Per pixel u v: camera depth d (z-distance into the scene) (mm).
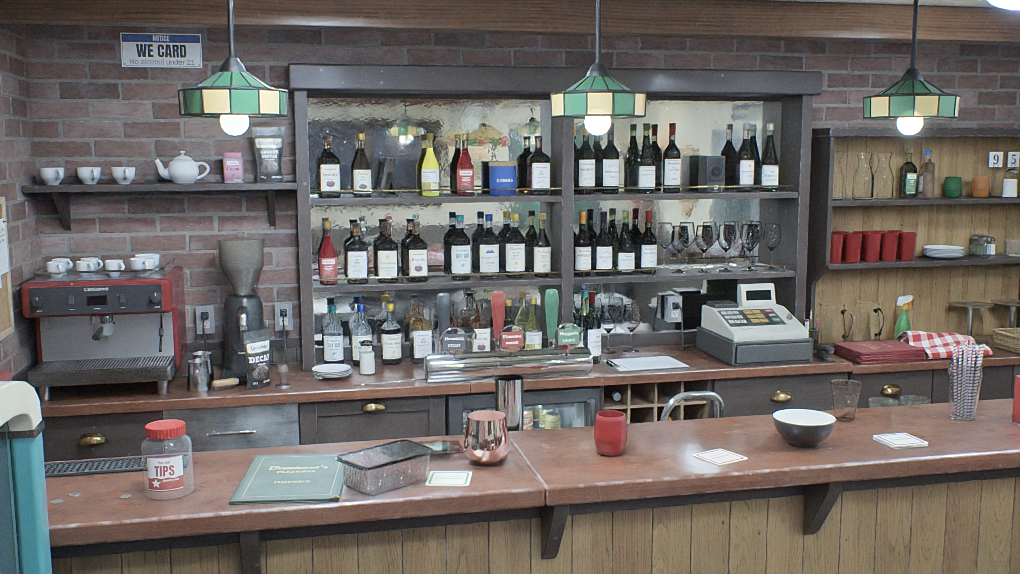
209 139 4017
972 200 4549
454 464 2299
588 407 3949
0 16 3120
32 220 3821
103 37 3879
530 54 4249
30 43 3826
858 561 2502
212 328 4068
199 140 4009
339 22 3344
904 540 2523
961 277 4835
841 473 2296
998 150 4785
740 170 4399
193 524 1990
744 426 2602
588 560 2341
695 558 2401
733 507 2405
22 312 3633
